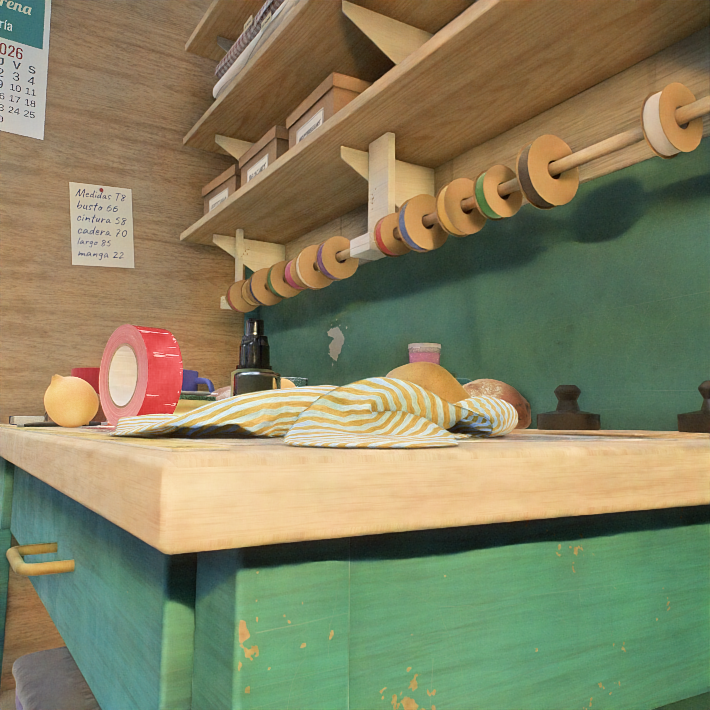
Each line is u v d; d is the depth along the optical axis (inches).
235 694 9.90
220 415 13.91
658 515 16.03
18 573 18.22
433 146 45.90
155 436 15.52
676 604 16.08
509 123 42.38
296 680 10.36
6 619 61.95
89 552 17.06
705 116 32.15
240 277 65.44
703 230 31.85
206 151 75.41
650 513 15.89
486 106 40.12
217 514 8.31
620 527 15.32
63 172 67.49
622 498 12.19
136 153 71.37
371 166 45.09
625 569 15.28
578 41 33.40
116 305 69.02
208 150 72.87
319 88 48.26
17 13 66.59
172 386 27.33
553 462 11.37
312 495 9.00
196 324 73.17
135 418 18.68
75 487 13.02
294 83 58.33
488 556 13.27
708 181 31.81
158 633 11.60
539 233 40.62
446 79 37.01
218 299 74.69
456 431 15.66
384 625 11.93
